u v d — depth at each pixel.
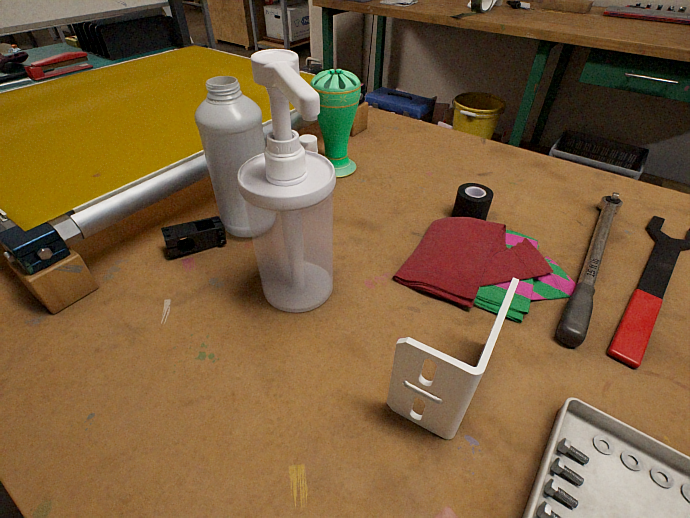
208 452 0.367
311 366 0.437
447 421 0.356
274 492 0.342
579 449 0.369
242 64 0.953
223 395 0.410
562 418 0.369
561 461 0.347
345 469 0.357
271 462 0.361
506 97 2.390
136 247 0.587
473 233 0.569
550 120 2.314
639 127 2.078
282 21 4.090
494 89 2.406
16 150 0.614
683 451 0.371
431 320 0.487
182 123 0.696
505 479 0.352
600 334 0.473
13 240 0.438
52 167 0.573
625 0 1.846
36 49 1.249
